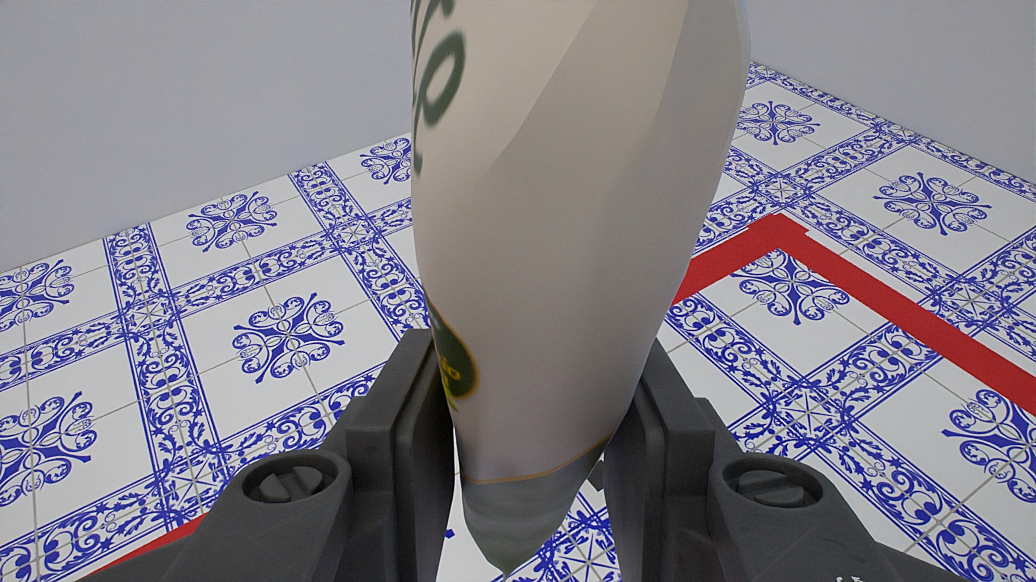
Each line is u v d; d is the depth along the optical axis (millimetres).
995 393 446
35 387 501
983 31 599
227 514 58
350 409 93
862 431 430
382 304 546
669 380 83
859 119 720
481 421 74
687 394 78
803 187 633
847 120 720
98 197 614
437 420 92
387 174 693
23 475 443
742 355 483
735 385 464
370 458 71
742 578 51
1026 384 450
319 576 52
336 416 464
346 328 528
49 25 519
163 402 482
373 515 67
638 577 77
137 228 647
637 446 77
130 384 497
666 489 71
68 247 625
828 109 740
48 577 389
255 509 59
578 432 75
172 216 659
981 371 460
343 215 643
